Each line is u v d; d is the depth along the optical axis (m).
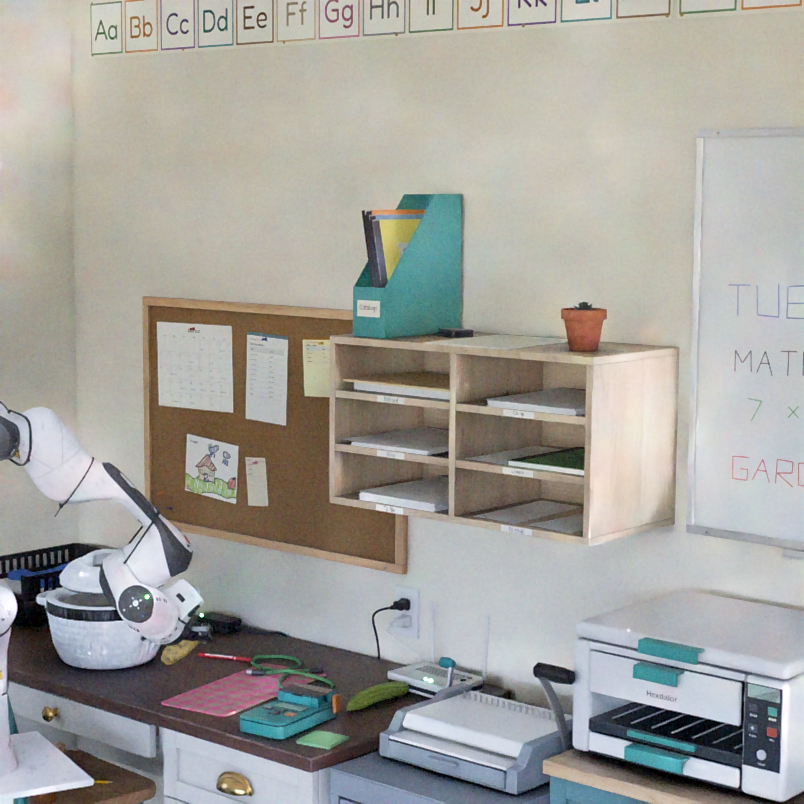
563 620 3.774
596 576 3.706
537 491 3.765
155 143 4.501
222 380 4.397
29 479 4.709
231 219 4.341
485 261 3.827
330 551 4.194
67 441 3.288
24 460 3.280
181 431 4.516
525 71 3.712
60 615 3.979
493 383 3.617
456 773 3.331
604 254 3.621
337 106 4.074
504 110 3.757
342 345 3.753
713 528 3.493
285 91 4.180
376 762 3.434
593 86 3.602
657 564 3.602
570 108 3.644
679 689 3.071
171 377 4.522
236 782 3.554
